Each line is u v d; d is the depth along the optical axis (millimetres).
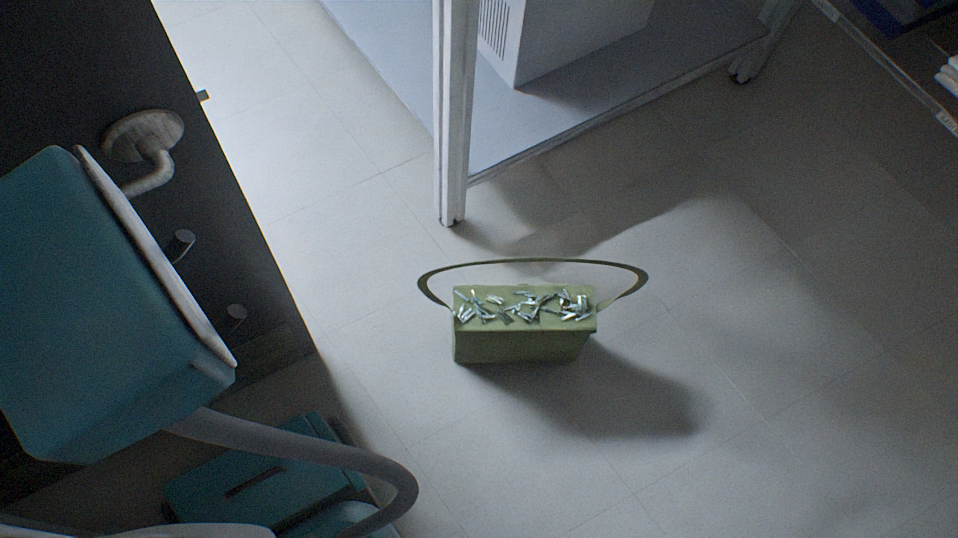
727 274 2057
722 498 1867
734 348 1990
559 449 1897
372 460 995
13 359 403
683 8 2047
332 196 2109
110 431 408
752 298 2036
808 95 2244
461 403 1929
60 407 393
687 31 2024
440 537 1824
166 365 385
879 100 2243
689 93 2239
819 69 2274
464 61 1466
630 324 2006
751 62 2149
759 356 1985
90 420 391
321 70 2240
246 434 739
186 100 969
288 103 2202
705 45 2011
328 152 2153
